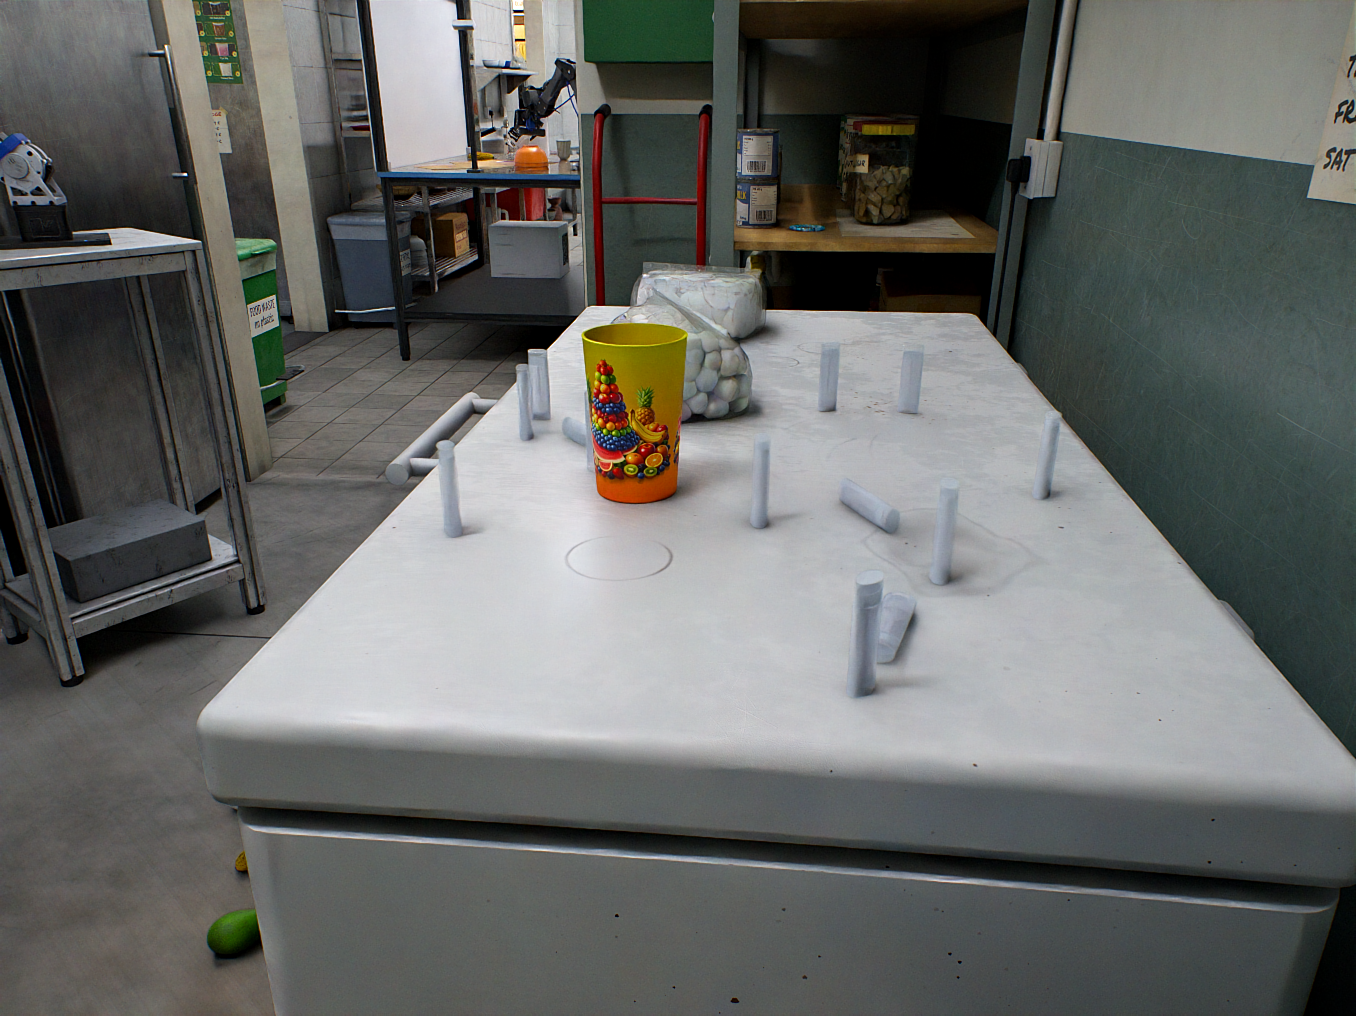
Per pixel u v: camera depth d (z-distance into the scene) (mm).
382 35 4396
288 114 4851
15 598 2194
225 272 3041
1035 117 1537
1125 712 519
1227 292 889
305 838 538
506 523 744
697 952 541
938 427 961
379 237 5075
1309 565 737
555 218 8663
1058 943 513
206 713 523
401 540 716
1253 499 824
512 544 710
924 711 519
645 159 2731
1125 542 715
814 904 520
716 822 507
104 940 1497
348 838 535
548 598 634
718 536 723
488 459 875
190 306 2137
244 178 5210
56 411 2374
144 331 2326
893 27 2121
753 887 520
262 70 4787
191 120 2849
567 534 726
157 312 2731
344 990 578
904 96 2608
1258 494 816
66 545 2177
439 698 529
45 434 2393
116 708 2050
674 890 526
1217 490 890
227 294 3056
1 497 2471
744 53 2546
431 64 5013
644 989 555
